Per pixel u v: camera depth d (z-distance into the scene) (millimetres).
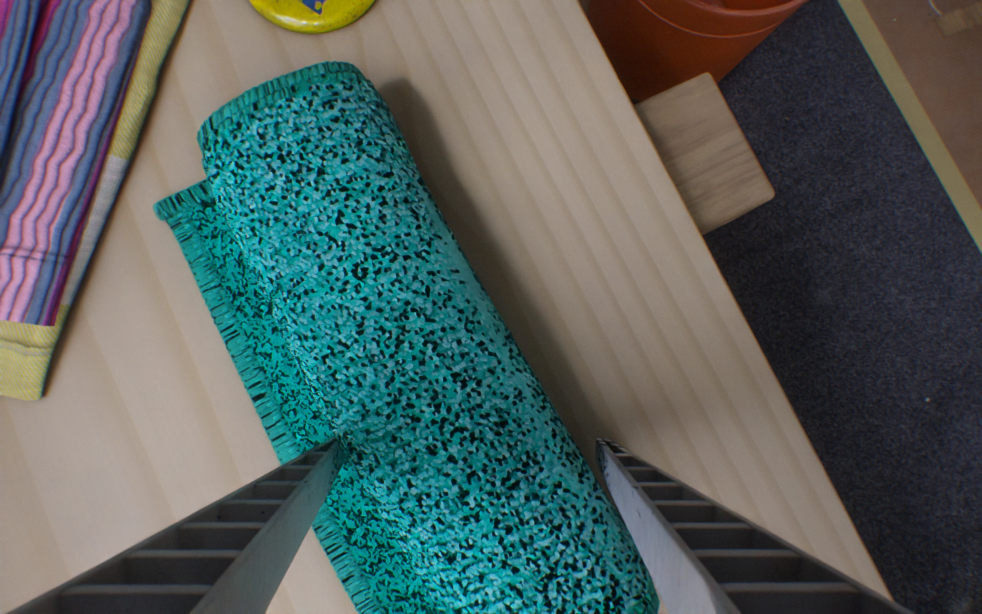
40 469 178
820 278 975
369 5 196
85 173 177
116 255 186
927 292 980
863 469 943
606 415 186
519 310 189
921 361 966
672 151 233
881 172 1001
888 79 1019
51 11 177
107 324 183
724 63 850
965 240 993
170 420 181
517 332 188
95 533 176
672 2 719
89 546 176
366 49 196
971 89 1023
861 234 987
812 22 1027
